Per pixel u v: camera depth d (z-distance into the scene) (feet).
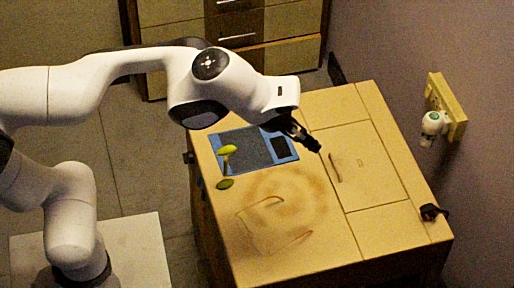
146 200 8.888
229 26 9.246
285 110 5.090
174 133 9.488
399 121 8.260
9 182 5.327
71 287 6.324
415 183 6.809
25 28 8.972
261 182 6.782
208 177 6.802
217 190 6.721
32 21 8.927
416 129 7.871
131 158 9.245
